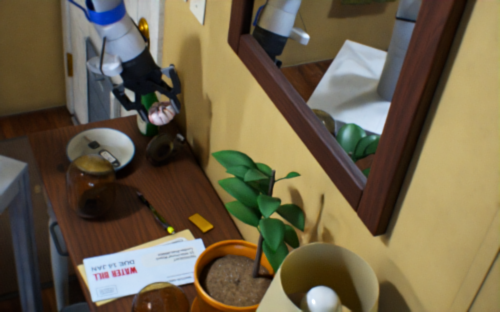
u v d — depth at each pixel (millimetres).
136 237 1522
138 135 1764
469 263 901
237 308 1241
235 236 1557
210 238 1544
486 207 852
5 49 2782
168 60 1787
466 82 840
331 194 1181
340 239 1184
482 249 869
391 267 1063
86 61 2513
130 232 1530
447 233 928
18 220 1743
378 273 1099
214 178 1660
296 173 1170
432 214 949
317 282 1140
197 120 1685
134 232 1531
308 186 1249
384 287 1092
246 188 1248
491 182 836
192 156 1731
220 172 1618
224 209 1613
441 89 882
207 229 1552
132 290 1412
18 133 2903
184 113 1758
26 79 2908
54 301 2330
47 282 2378
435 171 925
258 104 1365
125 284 1421
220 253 1357
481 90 820
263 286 1315
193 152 1756
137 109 1523
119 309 1383
